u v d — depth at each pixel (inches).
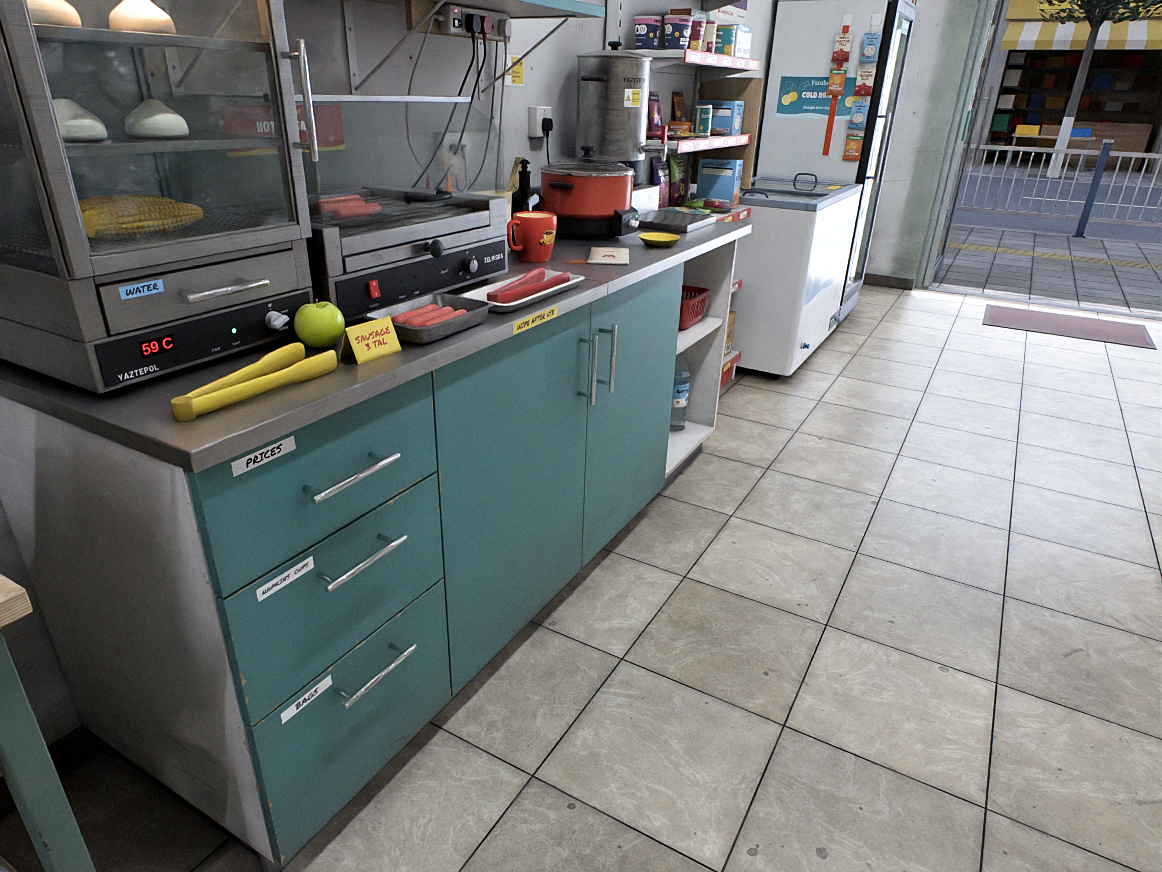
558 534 71.01
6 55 31.28
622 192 82.26
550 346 61.11
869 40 145.40
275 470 39.14
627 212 83.48
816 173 159.74
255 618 40.39
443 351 47.78
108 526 41.80
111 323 37.50
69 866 32.44
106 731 55.09
